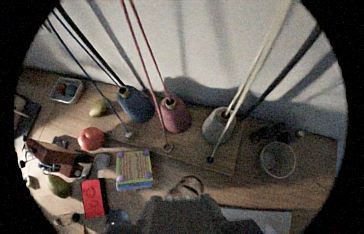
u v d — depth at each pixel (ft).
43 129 1.856
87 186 1.454
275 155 1.431
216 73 1.104
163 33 0.882
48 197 1.536
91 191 1.434
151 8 0.731
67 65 1.775
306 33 0.579
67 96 1.962
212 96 1.462
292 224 1.220
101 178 1.521
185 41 0.896
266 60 0.831
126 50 1.154
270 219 1.229
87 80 2.026
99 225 1.400
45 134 1.820
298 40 0.633
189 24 0.768
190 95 1.587
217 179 1.449
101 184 1.485
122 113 1.727
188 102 1.782
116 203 1.463
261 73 0.949
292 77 0.878
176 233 0.175
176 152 1.518
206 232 0.175
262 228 1.212
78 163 1.616
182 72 1.226
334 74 0.703
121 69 1.488
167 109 1.217
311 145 1.444
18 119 1.883
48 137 1.799
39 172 1.651
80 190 1.538
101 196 1.410
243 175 1.435
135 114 1.462
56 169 1.195
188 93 1.556
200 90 1.420
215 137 1.310
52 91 1.914
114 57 1.303
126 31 0.946
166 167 1.537
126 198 1.472
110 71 1.324
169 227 0.187
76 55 1.453
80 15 0.883
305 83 0.880
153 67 1.283
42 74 2.210
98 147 1.564
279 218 1.220
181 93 1.606
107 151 1.656
